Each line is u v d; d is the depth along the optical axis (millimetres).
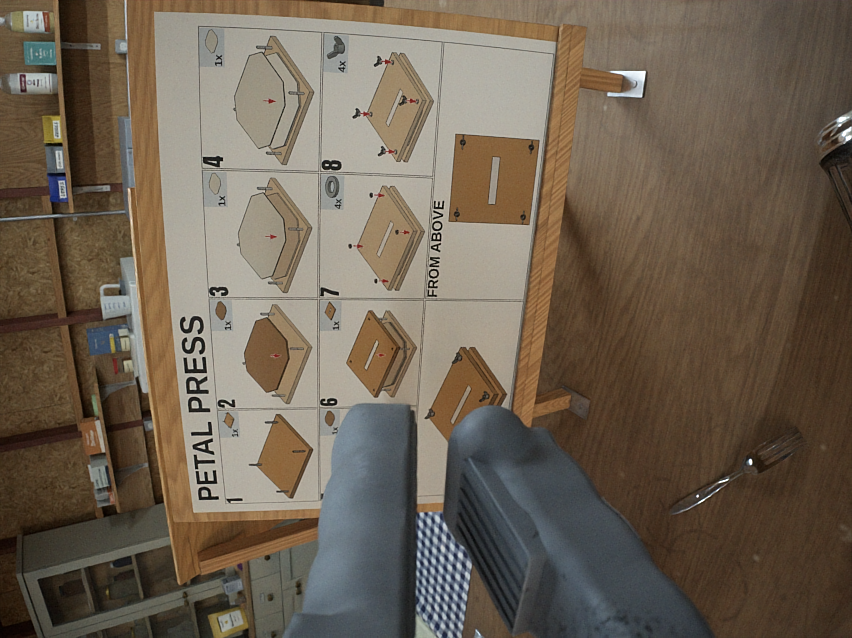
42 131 2250
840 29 428
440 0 887
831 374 480
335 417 507
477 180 453
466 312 492
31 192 2305
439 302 485
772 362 527
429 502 559
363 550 111
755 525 560
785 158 488
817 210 472
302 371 486
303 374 487
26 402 2648
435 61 414
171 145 403
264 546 662
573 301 741
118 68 2326
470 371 514
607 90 615
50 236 2405
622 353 683
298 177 428
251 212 431
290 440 508
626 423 692
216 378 474
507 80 428
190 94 393
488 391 525
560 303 761
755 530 560
